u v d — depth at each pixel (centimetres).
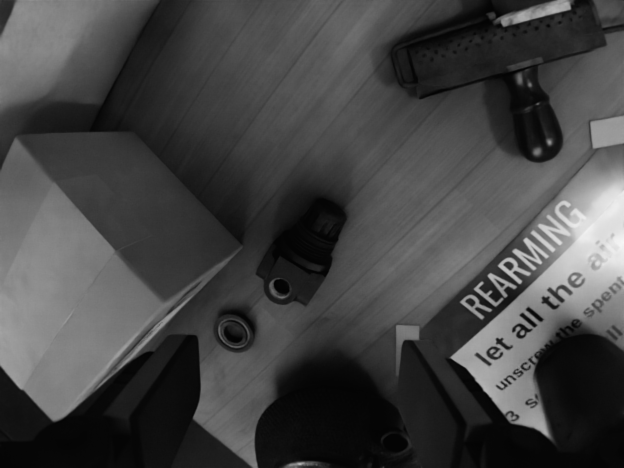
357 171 22.3
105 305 17.6
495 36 16.3
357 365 26.2
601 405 15.4
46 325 19.3
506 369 23.6
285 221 24.3
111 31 20.4
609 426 14.0
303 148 22.6
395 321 24.5
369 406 22.9
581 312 21.4
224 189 24.7
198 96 23.2
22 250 18.0
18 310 19.6
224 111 23.1
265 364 28.1
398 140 21.2
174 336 8.9
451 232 22.0
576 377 18.4
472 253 22.0
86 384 19.9
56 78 19.5
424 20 19.0
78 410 33.2
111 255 16.5
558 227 20.4
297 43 20.9
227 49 21.9
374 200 22.5
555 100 18.6
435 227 22.1
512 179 20.3
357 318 25.1
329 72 21.0
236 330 27.8
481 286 22.4
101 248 16.6
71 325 18.7
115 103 24.7
